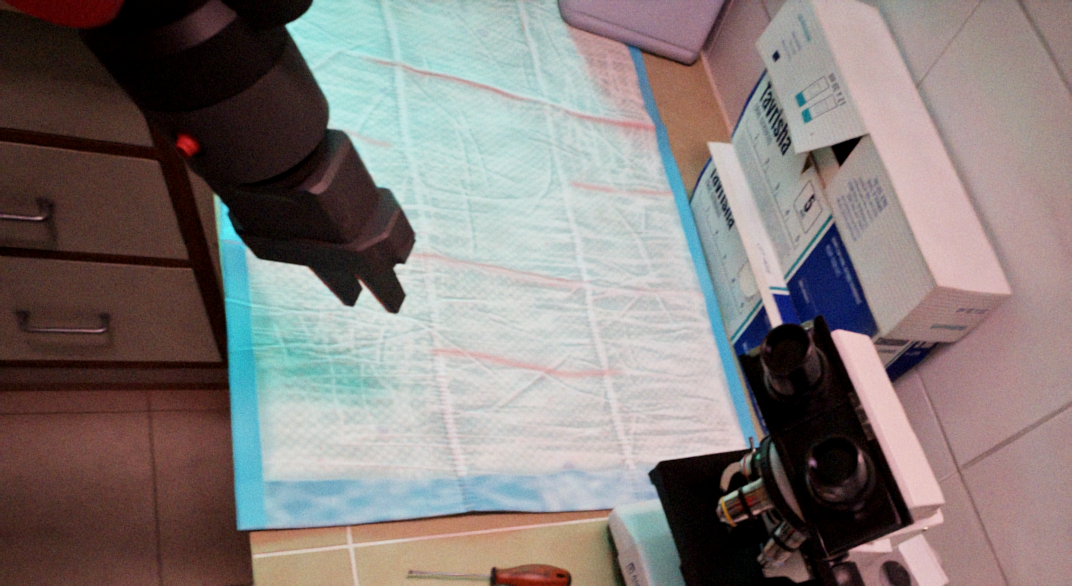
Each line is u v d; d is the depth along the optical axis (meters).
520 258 0.758
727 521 0.454
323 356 0.621
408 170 0.731
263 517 0.549
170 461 1.337
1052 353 0.626
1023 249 0.639
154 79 0.307
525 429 0.682
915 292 0.617
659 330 0.806
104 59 0.304
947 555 0.762
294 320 0.622
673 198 0.899
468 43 0.848
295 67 0.342
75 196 0.946
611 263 0.813
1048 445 0.641
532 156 0.823
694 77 1.029
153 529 1.283
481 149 0.793
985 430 0.699
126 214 0.992
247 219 0.413
